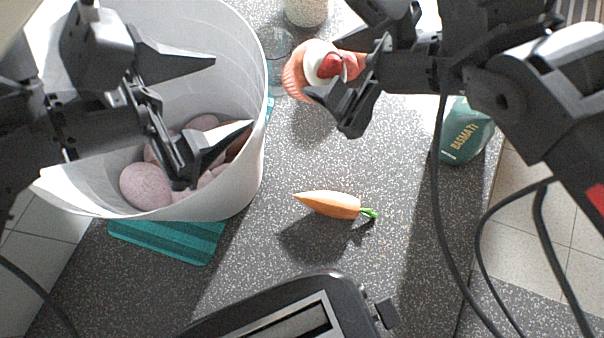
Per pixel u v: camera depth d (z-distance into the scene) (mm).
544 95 220
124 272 616
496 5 252
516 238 1501
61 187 411
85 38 248
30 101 272
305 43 432
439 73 314
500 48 267
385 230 624
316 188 651
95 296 605
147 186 484
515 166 1599
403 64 333
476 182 645
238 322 407
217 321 408
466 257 605
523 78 231
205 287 604
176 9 471
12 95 260
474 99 277
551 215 1526
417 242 615
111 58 249
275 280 603
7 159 237
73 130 289
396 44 329
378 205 638
